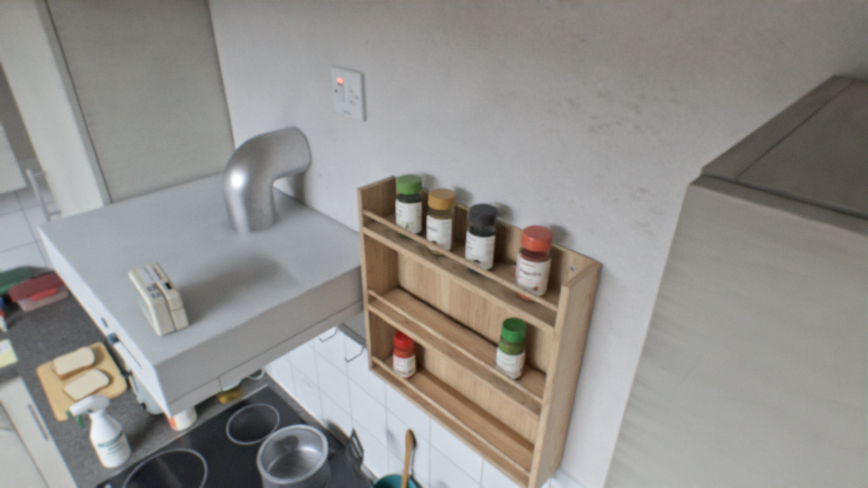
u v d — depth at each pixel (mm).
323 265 996
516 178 764
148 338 810
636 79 594
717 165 279
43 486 2079
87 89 1091
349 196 1085
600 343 766
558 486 938
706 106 553
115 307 875
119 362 1839
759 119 524
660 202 626
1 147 1789
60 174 1418
